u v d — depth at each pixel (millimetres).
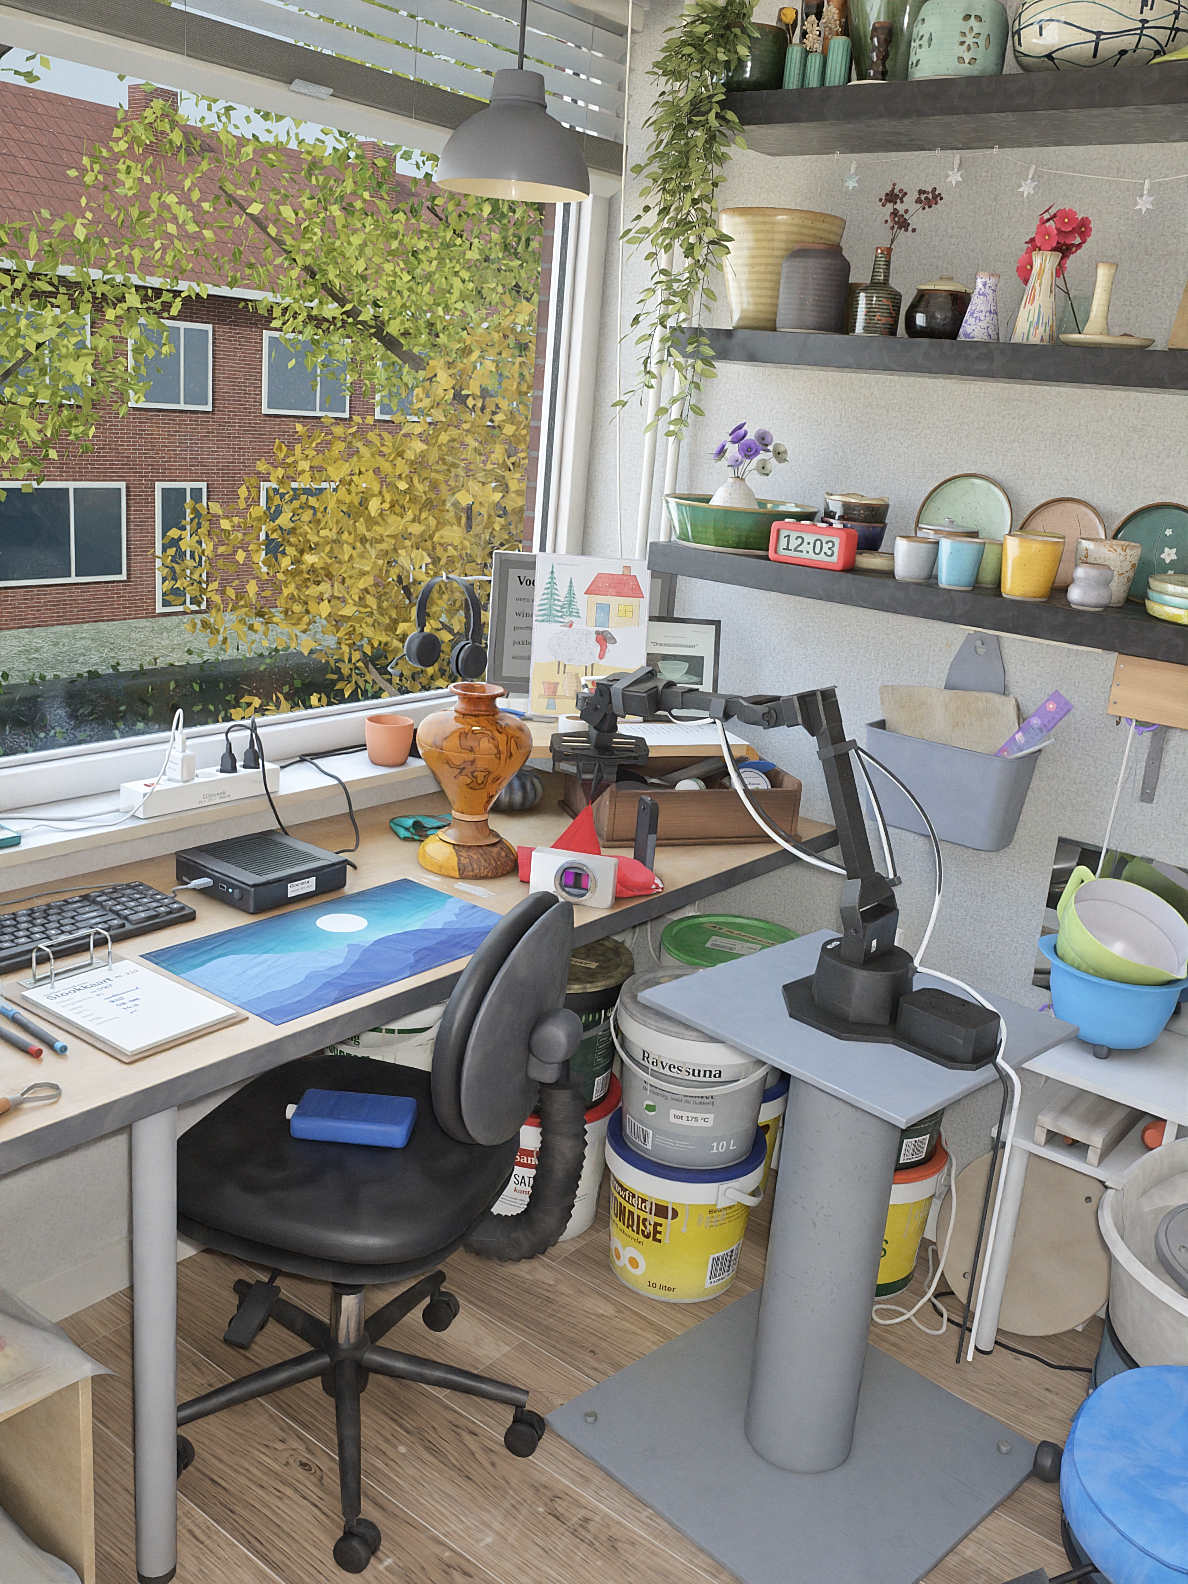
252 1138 1916
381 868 2230
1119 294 2189
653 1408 2148
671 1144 2337
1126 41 1924
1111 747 2315
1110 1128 2162
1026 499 2334
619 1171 2392
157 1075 1534
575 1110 1818
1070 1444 1426
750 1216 2699
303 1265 1770
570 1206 1871
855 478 2519
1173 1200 1961
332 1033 1709
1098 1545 1328
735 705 1947
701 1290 2419
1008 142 2208
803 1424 2020
